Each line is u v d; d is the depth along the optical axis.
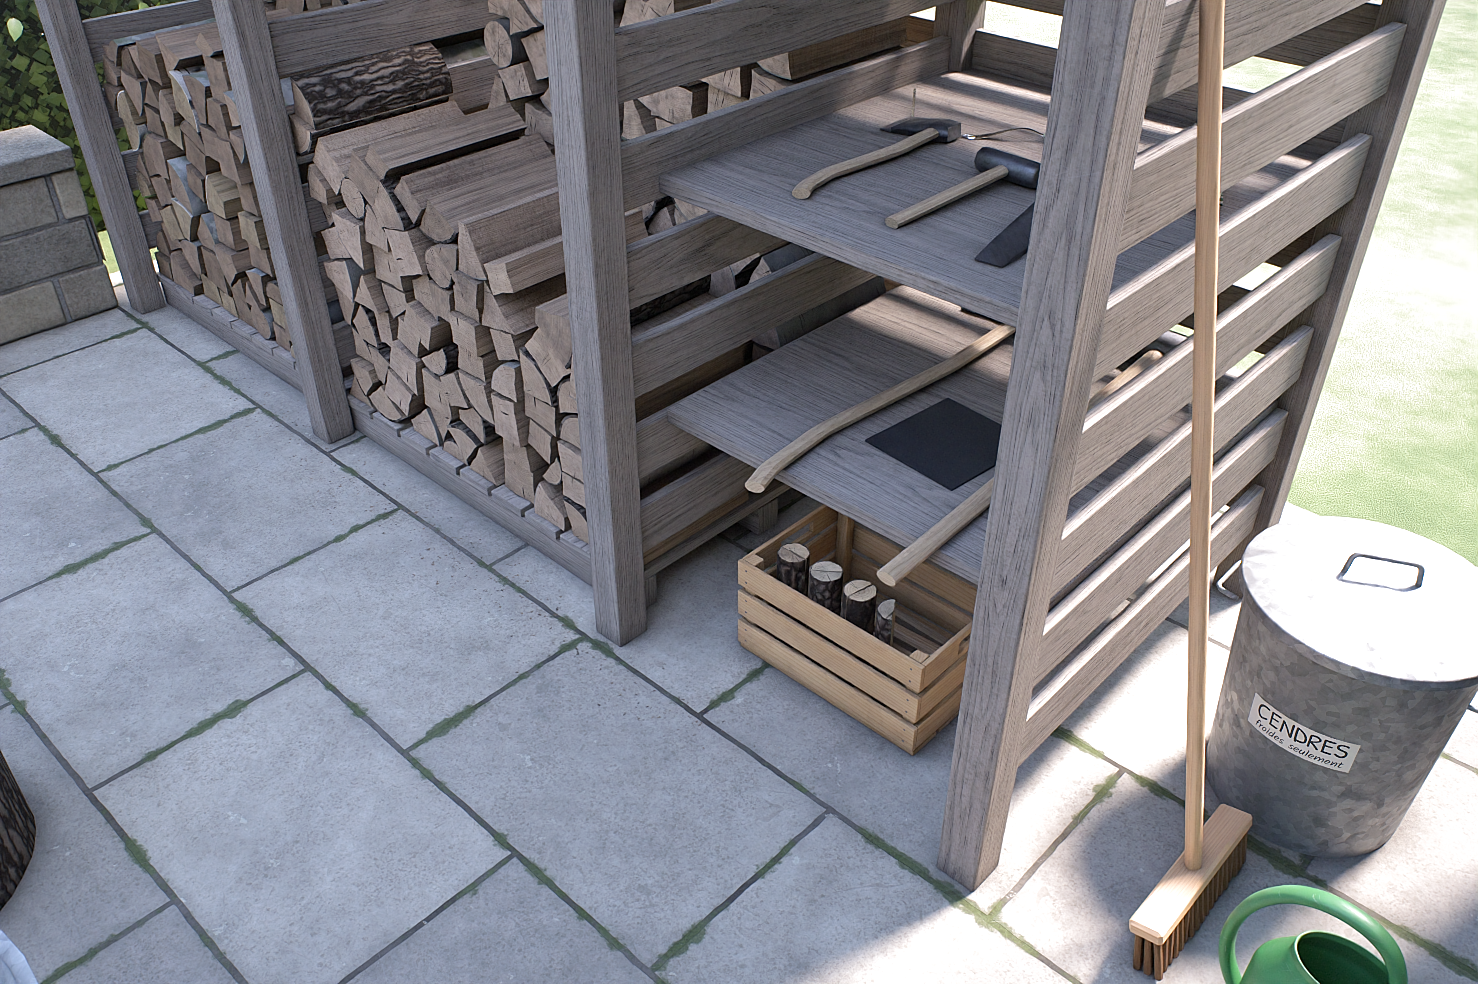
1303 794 1.830
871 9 2.103
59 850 1.890
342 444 2.829
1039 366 1.340
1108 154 1.183
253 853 1.888
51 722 2.109
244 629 2.307
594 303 1.865
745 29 1.898
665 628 2.317
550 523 2.435
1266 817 1.898
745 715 2.133
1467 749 2.079
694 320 2.088
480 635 2.298
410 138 2.355
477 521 2.589
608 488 2.064
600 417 1.987
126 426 2.886
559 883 1.846
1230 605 2.382
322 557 2.486
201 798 1.975
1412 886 1.851
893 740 2.072
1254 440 2.082
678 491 2.249
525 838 1.914
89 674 2.206
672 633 2.305
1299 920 1.801
